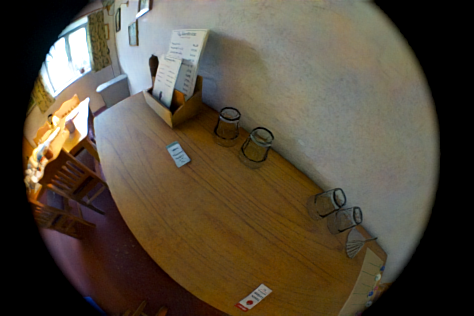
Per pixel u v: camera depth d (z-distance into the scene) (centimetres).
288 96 27.7
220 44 28.6
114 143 30.5
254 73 29.4
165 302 40.9
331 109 21.8
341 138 23.3
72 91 75.8
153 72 42.0
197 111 42.9
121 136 32.6
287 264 20.2
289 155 38.2
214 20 23.0
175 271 16.3
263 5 14.1
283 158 39.2
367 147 18.6
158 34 38.5
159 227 21.5
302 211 29.3
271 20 16.5
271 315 10.4
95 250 45.0
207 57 34.5
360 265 15.8
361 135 18.7
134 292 36.4
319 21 10.8
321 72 18.5
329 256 20.8
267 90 30.5
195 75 32.9
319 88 21.1
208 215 25.6
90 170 50.9
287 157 39.2
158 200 25.0
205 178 30.8
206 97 47.7
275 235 24.8
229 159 35.4
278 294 14.8
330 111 22.2
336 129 23.2
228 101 41.9
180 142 35.8
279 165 37.3
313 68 19.2
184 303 45.3
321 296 12.1
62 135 33.7
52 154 23.0
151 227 20.9
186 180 29.5
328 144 26.9
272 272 18.9
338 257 20.1
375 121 14.5
